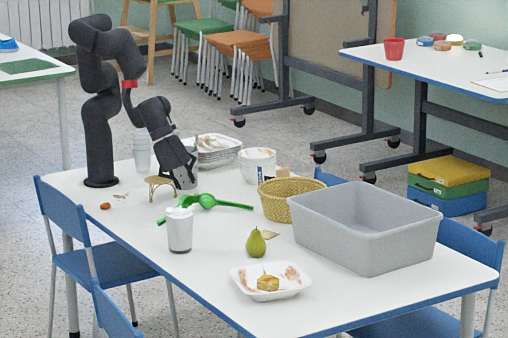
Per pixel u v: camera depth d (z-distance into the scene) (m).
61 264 3.982
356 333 3.449
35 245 5.161
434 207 5.430
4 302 4.576
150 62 7.991
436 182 5.396
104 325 3.106
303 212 3.350
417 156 5.981
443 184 5.355
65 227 3.846
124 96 3.738
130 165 4.195
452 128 6.223
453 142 6.237
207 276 3.208
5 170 6.220
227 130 6.916
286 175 3.822
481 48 5.733
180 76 7.990
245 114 7.264
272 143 6.642
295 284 3.112
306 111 7.200
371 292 3.089
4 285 4.738
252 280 3.153
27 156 6.461
